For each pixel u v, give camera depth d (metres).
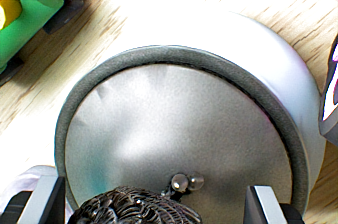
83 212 0.168
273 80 0.202
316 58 0.257
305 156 0.196
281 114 0.193
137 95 0.198
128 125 0.198
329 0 0.247
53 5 0.246
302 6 0.251
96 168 0.208
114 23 0.277
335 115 0.163
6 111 0.311
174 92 0.194
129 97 0.199
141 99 0.197
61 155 0.222
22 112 0.308
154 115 0.195
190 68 0.193
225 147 0.192
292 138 0.194
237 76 0.192
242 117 0.192
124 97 0.200
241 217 0.200
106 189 0.206
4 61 0.262
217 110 0.192
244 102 0.191
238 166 0.193
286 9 0.253
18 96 0.306
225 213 0.197
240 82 0.193
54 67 0.294
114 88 0.201
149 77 0.196
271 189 0.182
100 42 0.282
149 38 0.211
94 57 0.286
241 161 0.193
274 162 0.195
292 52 0.223
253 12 0.257
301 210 0.203
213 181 0.192
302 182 0.199
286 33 0.256
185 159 0.191
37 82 0.300
